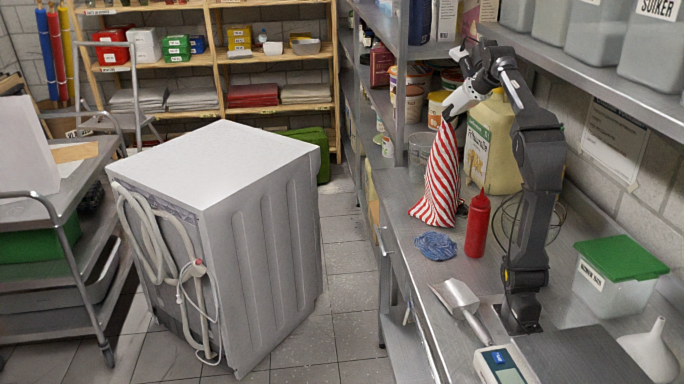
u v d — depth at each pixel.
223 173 1.828
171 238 1.824
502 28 1.408
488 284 1.192
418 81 2.038
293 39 3.610
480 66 1.153
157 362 2.132
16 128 1.747
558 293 1.156
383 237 1.721
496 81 1.131
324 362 2.106
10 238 1.894
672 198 1.123
